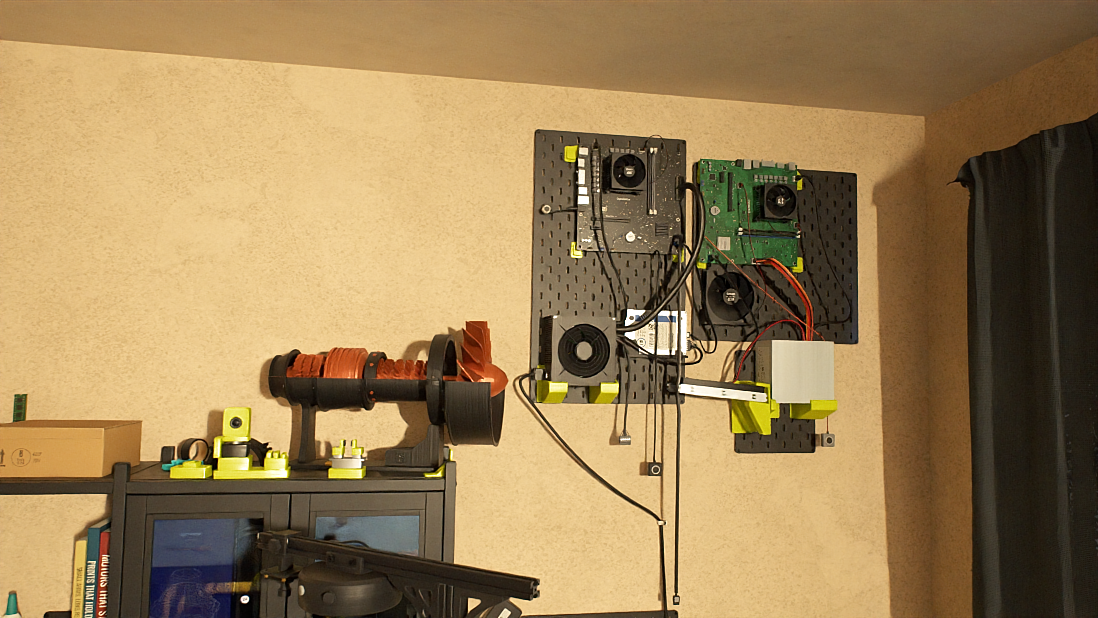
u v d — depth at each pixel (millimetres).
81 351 1591
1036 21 1430
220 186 1660
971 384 1575
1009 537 1498
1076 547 1333
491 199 1763
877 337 1913
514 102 1788
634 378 1796
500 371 1531
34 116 1604
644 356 1754
